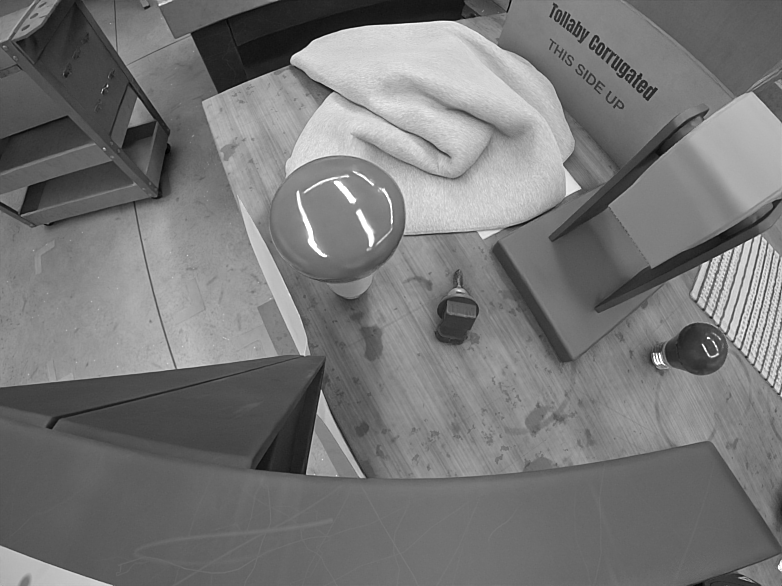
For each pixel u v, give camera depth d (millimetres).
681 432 244
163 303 1068
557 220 282
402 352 263
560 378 259
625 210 175
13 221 1154
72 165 852
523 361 263
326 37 367
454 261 289
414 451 239
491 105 270
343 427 243
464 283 283
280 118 336
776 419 246
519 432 245
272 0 334
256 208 299
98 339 1012
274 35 481
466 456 238
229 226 1170
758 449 236
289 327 238
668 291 289
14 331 994
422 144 296
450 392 254
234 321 1061
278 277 179
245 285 1102
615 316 255
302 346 189
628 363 264
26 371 949
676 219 148
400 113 285
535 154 280
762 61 155
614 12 237
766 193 109
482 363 262
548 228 279
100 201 1059
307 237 147
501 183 307
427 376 258
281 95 348
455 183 306
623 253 275
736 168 116
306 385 55
